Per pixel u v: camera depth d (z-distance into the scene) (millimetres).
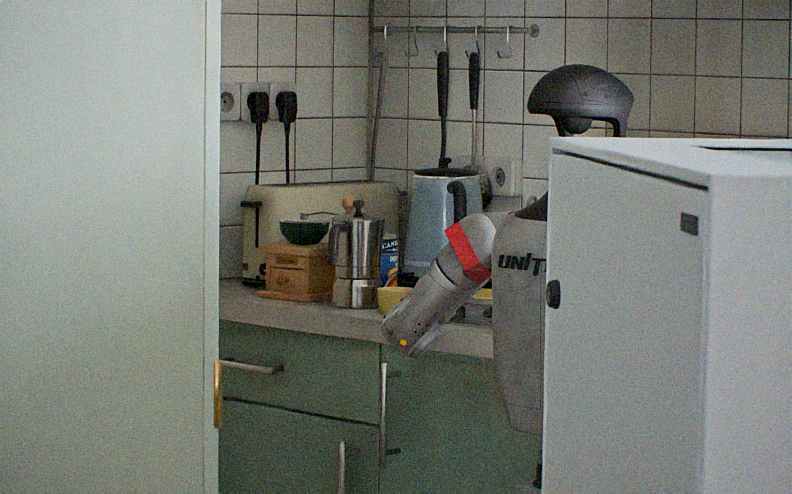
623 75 3983
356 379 3692
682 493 1597
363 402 3684
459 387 3528
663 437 1656
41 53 1774
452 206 3962
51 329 1803
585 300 1938
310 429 3779
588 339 1925
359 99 4428
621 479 1794
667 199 1647
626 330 1780
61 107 1792
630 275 1767
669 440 1637
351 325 3664
